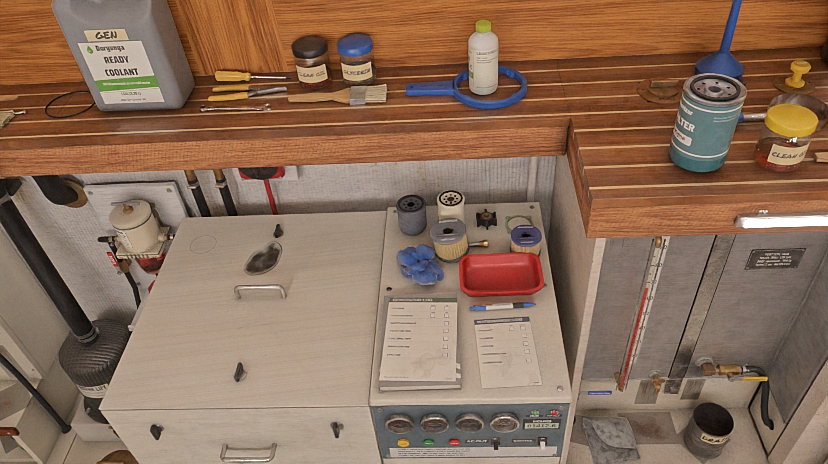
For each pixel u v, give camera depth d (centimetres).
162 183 162.5
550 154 128.5
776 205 104.9
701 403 174.1
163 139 128.4
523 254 137.9
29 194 169.6
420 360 120.8
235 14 134.5
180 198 165.8
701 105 99.4
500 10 132.4
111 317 203.7
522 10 132.3
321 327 132.2
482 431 123.3
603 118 121.7
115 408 121.2
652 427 182.9
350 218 156.5
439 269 136.9
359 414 120.3
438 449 128.1
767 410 170.3
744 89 100.5
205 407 120.1
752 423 181.8
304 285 141.2
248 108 131.9
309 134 126.7
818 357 147.3
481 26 121.9
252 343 130.3
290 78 140.5
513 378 118.5
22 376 183.1
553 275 168.0
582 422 185.5
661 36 135.4
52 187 156.6
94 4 121.7
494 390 117.0
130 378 126.0
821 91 123.5
